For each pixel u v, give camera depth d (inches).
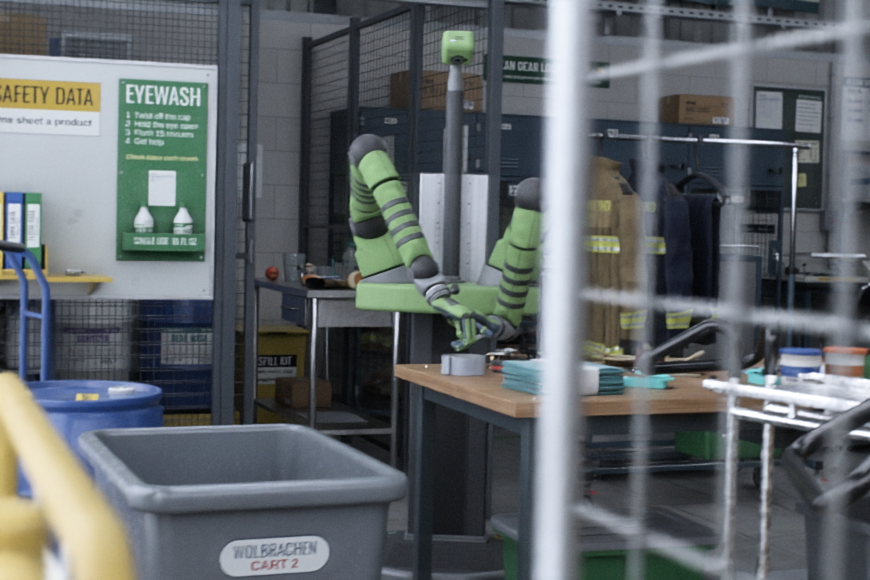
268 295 343.65
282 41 341.39
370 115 326.10
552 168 28.34
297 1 349.11
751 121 386.48
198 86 216.47
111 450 138.93
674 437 278.44
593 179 247.33
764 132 362.40
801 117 392.13
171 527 111.87
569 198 28.16
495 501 253.31
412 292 161.92
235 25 218.37
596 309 246.33
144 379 316.27
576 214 28.20
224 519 113.32
